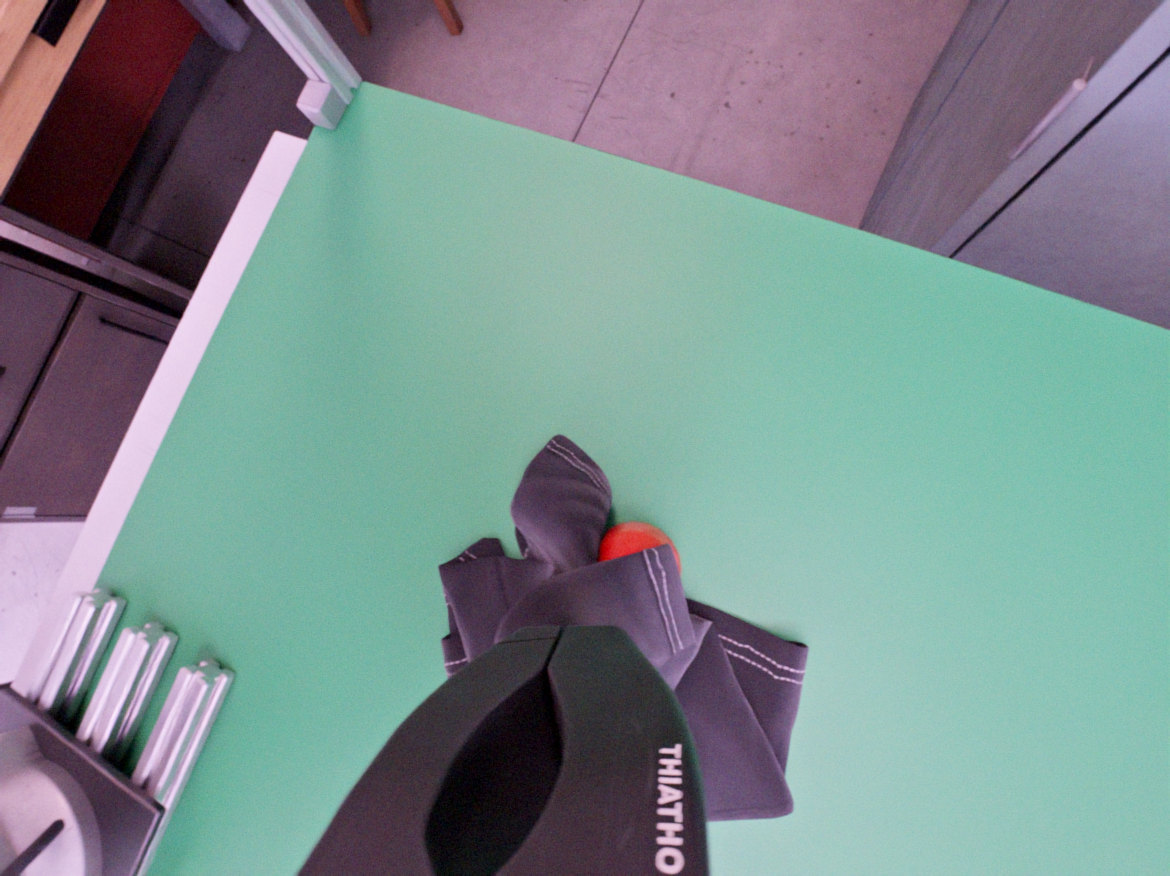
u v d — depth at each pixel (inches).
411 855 2.93
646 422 10.36
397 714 10.50
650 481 10.21
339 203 12.28
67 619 11.23
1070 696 8.55
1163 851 8.05
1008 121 14.05
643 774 3.29
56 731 10.71
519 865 2.81
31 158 51.15
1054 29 13.46
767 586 9.60
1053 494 8.97
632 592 7.48
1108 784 8.30
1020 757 8.57
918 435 9.47
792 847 8.99
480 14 55.54
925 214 19.43
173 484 12.12
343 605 11.00
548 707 4.85
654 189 10.95
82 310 40.51
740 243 10.49
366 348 11.66
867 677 9.12
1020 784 8.52
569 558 8.52
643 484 10.22
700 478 10.05
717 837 9.21
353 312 11.84
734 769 8.73
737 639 9.49
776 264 10.31
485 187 11.65
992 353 9.42
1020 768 8.55
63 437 42.97
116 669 10.88
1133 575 8.60
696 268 10.58
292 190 12.57
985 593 8.96
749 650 9.40
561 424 10.66
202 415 12.21
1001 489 9.12
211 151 59.67
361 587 10.97
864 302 9.92
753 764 8.62
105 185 57.76
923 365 9.60
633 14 52.32
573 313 10.91
